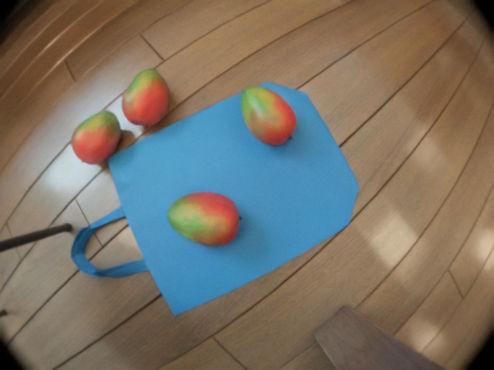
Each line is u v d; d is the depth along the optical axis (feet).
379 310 1.545
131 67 1.911
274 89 1.826
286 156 1.717
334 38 1.951
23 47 2.081
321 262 1.624
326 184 1.682
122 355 1.488
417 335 1.482
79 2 2.164
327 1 2.052
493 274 1.530
